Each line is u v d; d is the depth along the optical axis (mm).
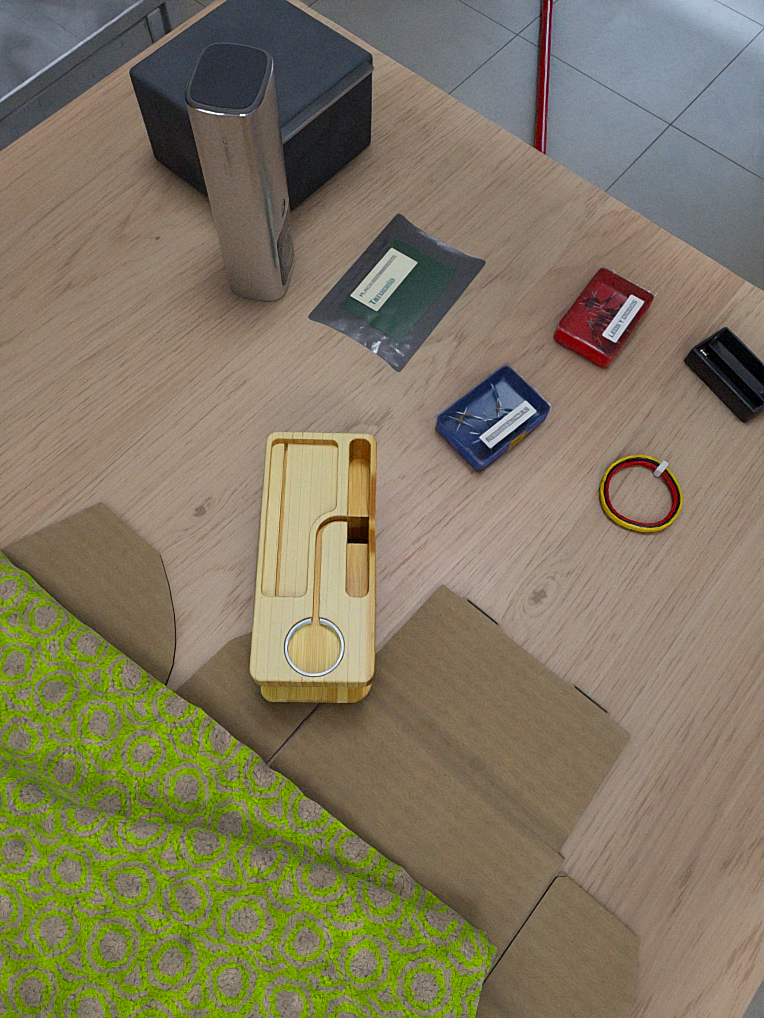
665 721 427
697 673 438
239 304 524
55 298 521
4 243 538
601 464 486
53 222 546
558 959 380
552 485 480
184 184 562
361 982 358
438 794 407
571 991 375
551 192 569
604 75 1674
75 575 446
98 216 549
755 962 384
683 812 410
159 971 365
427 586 453
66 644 417
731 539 469
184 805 394
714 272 545
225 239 473
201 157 418
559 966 379
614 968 379
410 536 464
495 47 1698
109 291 525
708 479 484
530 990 375
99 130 579
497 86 1653
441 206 561
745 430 498
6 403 490
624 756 420
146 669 427
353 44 515
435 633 439
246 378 502
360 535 455
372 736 417
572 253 548
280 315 521
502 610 449
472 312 527
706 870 400
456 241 549
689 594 455
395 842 398
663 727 426
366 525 441
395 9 1735
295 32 517
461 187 568
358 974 358
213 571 453
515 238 552
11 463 475
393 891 382
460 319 524
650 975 381
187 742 403
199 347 510
